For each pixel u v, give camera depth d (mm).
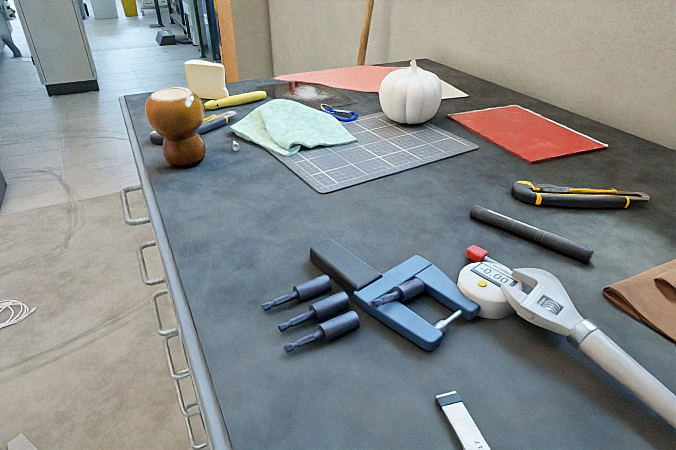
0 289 1840
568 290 454
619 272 478
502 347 392
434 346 384
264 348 390
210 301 439
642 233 539
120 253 2045
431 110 794
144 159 707
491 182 647
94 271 1938
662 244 521
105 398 1416
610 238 530
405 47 1392
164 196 610
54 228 2214
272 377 365
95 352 1569
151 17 7411
